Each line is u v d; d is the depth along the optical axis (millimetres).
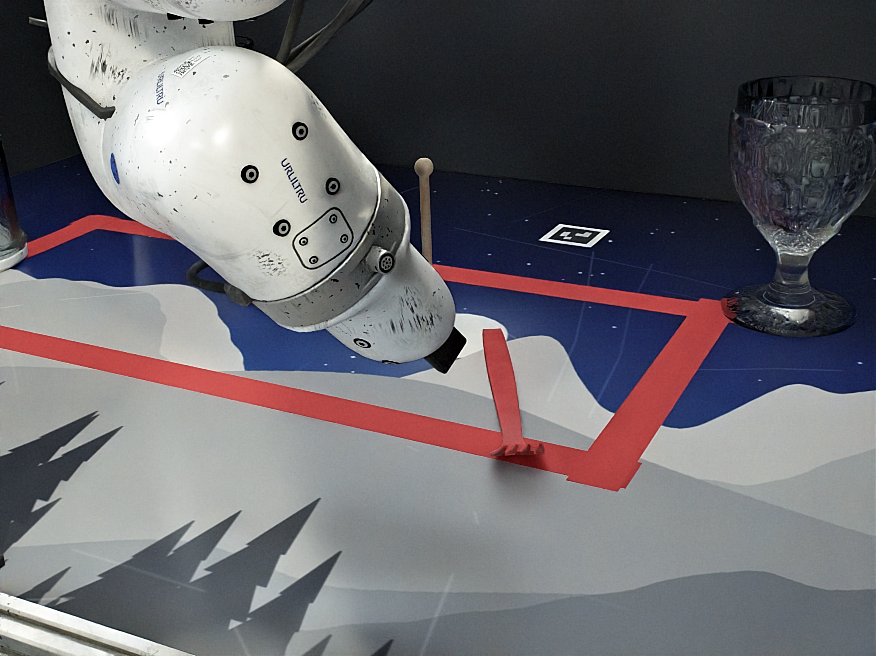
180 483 586
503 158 1077
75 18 446
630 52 987
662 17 965
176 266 882
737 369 692
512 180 1075
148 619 485
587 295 806
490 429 630
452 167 1104
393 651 462
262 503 566
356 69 1111
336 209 442
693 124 987
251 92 413
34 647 442
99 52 454
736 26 941
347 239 450
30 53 1125
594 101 1018
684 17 957
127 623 483
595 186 1047
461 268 862
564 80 1023
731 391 665
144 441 627
